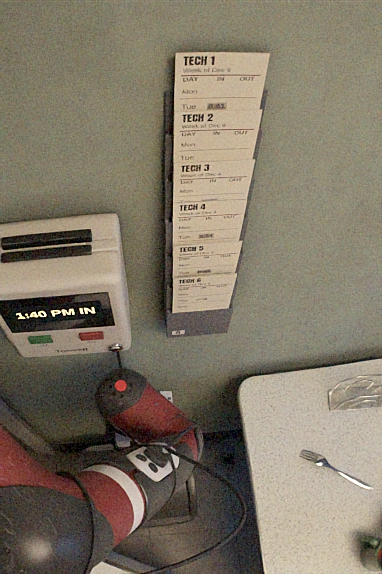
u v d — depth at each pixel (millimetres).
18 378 998
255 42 381
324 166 535
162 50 381
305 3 346
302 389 1059
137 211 571
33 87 393
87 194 533
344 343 1041
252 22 362
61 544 328
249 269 717
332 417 1026
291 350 1031
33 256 516
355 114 465
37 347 635
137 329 848
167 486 533
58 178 503
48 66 377
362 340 1043
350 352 1101
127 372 758
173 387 1148
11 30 336
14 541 314
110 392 734
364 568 841
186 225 562
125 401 729
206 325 754
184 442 648
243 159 491
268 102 445
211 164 480
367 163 535
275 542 878
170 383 1119
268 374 1152
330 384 1067
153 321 828
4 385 1030
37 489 352
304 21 363
